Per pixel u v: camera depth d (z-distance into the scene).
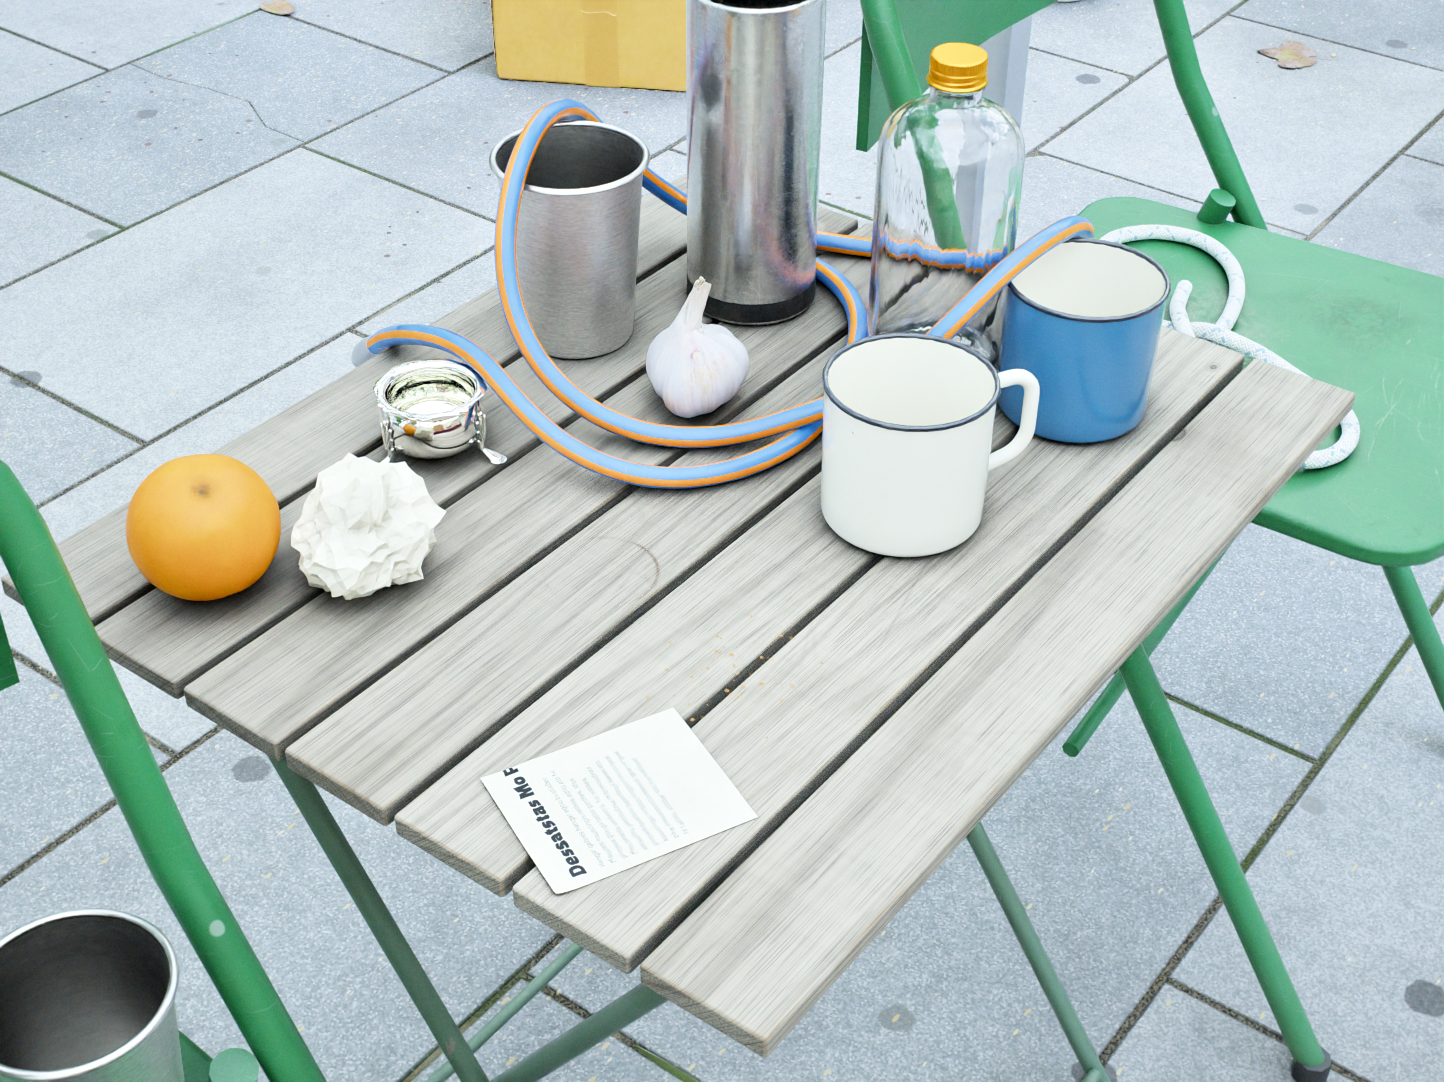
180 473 0.905
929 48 1.335
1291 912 1.580
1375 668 1.819
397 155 2.647
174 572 0.901
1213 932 1.563
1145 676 1.344
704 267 1.128
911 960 1.537
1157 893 1.595
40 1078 0.756
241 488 0.908
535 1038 1.475
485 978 1.520
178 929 1.557
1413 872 1.615
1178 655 1.832
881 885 0.794
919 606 0.937
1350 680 1.805
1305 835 1.648
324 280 2.377
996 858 1.362
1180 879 1.607
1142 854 1.629
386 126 2.718
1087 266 1.068
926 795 0.835
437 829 0.817
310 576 0.925
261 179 2.588
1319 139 2.705
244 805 1.668
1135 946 1.550
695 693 0.886
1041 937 1.557
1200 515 0.996
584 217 1.047
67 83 2.822
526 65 2.821
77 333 2.275
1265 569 1.937
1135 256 1.050
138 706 1.766
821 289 1.176
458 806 0.828
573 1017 1.491
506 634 0.918
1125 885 1.602
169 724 1.747
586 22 2.768
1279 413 1.072
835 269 1.173
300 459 1.030
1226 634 1.856
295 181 2.584
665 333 1.054
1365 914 1.579
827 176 2.606
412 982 1.040
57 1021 0.846
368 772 0.844
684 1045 1.470
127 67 2.868
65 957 0.832
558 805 0.828
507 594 0.942
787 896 0.789
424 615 0.929
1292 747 1.734
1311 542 1.239
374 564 0.909
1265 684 1.800
